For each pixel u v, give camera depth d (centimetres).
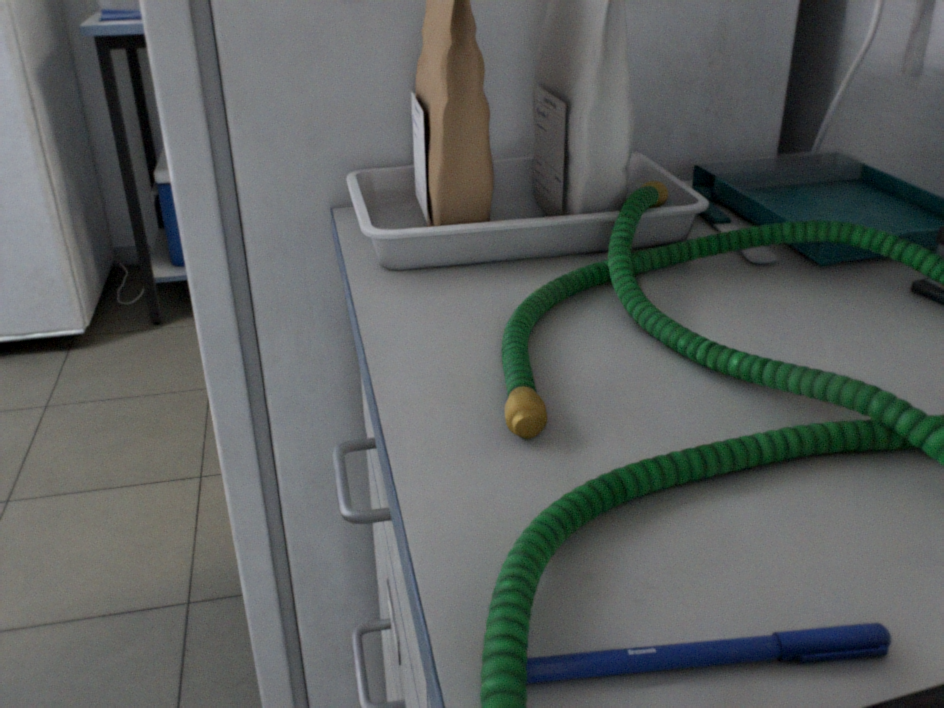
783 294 61.9
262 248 86.4
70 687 145.9
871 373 51.9
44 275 240.1
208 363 90.7
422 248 65.5
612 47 63.9
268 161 82.7
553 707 31.2
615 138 66.7
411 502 41.7
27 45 224.8
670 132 89.6
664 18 84.2
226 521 183.5
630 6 83.0
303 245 87.1
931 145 78.1
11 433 214.1
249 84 79.3
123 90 283.2
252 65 78.6
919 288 61.2
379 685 116.4
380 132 83.6
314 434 97.1
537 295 58.5
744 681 32.1
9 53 214.4
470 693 31.8
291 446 97.2
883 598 35.7
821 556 38.0
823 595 35.9
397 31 79.8
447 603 35.8
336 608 109.0
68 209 247.6
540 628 34.6
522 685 29.5
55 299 243.7
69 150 256.1
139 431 214.2
